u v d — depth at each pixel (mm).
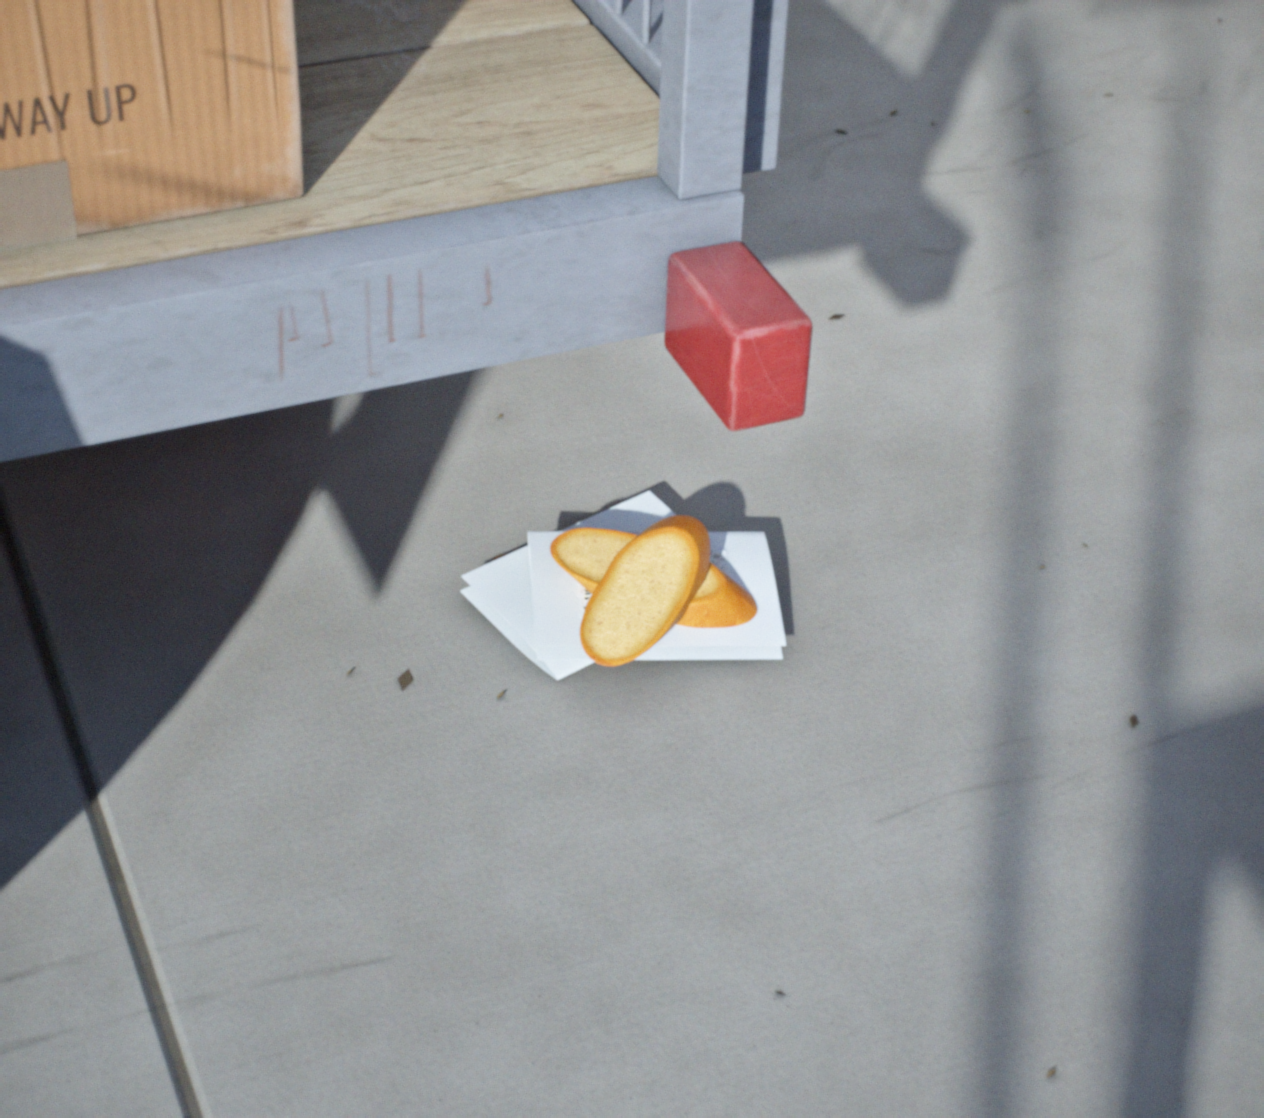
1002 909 1508
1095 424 1954
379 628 1720
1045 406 1974
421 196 1335
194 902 1496
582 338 1368
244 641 1704
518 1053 1404
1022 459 1911
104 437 1284
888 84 2450
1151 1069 1406
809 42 2526
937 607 1754
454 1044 1409
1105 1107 1382
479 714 1647
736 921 1494
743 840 1553
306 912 1492
